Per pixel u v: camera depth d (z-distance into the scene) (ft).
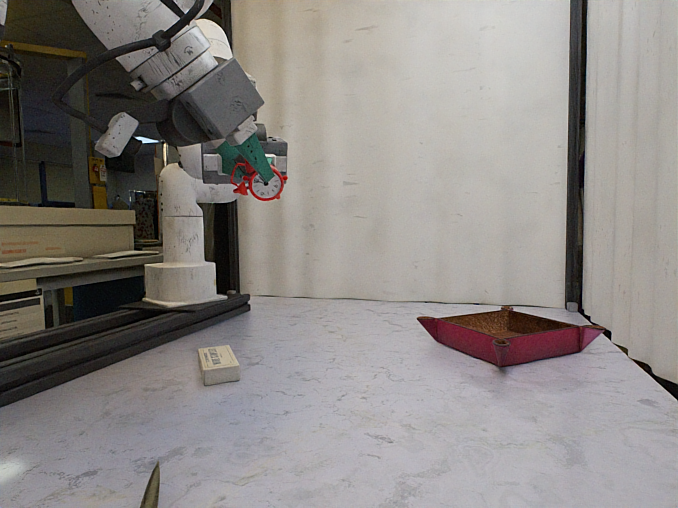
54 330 2.247
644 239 1.949
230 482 1.098
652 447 1.234
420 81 3.460
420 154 3.502
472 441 1.284
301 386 1.744
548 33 3.168
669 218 1.719
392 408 1.522
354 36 3.610
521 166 3.293
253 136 1.399
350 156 3.701
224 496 1.042
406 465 1.162
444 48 3.403
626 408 1.491
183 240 2.810
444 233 3.491
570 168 3.085
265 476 1.122
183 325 2.592
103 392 1.715
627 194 2.170
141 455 1.236
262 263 4.017
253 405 1.567
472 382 1.757
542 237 3.270
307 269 3.873
